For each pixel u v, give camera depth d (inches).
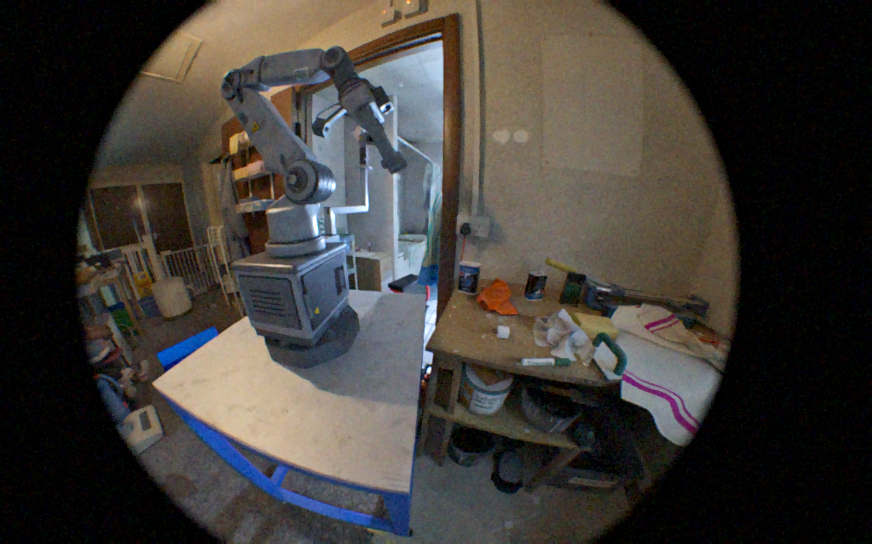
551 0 15.12
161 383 8.85
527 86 22.45
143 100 31.21
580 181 23.88
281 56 9.12
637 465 14.80
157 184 89.64
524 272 31.97
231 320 68.98
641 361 11.98
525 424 18.75
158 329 54.45
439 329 20.70
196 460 20.83
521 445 29.30
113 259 47.98
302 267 11.46
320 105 64.15
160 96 33.62
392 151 10.26
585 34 15.50
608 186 22.09
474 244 34.44
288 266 10.86
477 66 23.76
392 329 18.69
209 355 12.75
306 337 12.59
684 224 17.40
